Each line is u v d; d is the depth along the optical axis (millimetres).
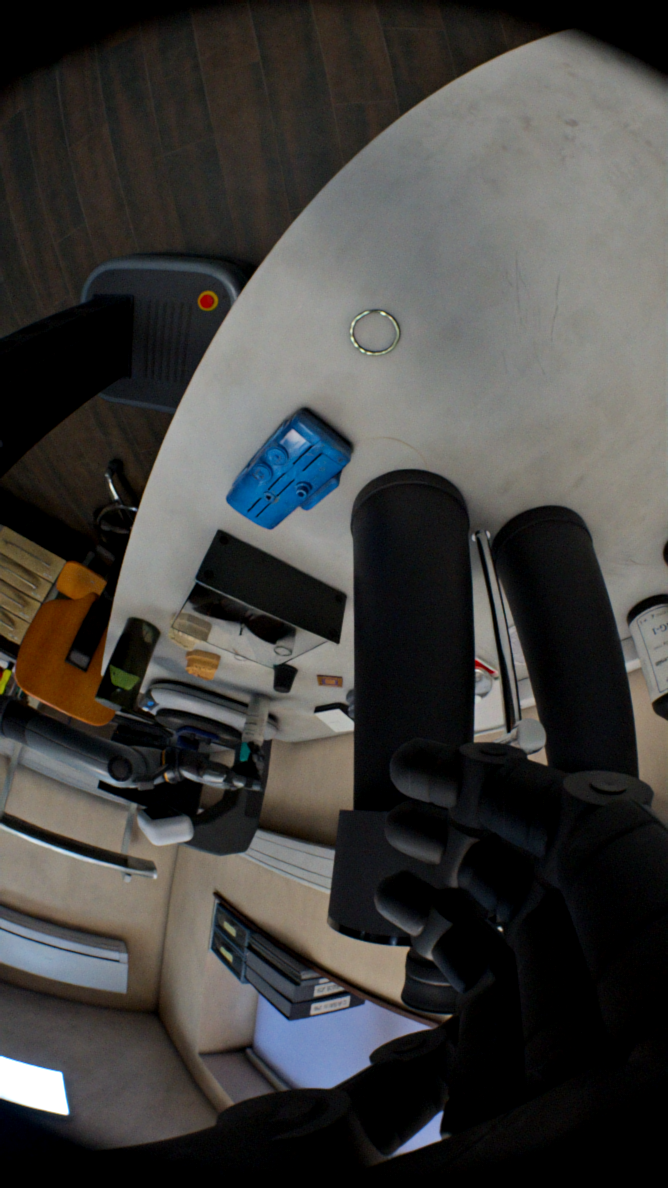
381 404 211
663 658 282
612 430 187
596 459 210
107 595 896
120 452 1153
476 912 56
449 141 63
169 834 557
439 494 238
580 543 232
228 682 676
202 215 491
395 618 187
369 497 255
